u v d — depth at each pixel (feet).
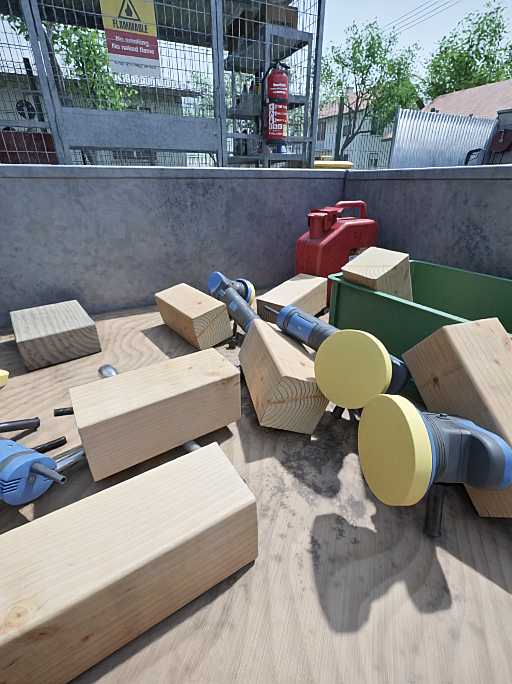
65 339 2.187
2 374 1.424
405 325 1.769
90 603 0.740
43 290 2.813
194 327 2.253
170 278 3.259
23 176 2.450
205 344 2.363
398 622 0.918
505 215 2.326
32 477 1.094
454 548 1.102
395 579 1.017
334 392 1.396
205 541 0.882
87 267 2.892
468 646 0.870
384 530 1.159
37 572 0.773
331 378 1.410
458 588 0.994
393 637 0.888
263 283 3.759
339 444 1.538
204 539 0.878
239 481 1.000
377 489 1.038
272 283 3.813
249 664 0.838
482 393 1.127
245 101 8.810
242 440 1.562
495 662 0.841
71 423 1.673
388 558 1.073
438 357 1.278
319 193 3.616
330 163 9.792
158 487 0.988
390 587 0.997
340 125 14.857
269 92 7.343
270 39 8.051
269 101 7.379
